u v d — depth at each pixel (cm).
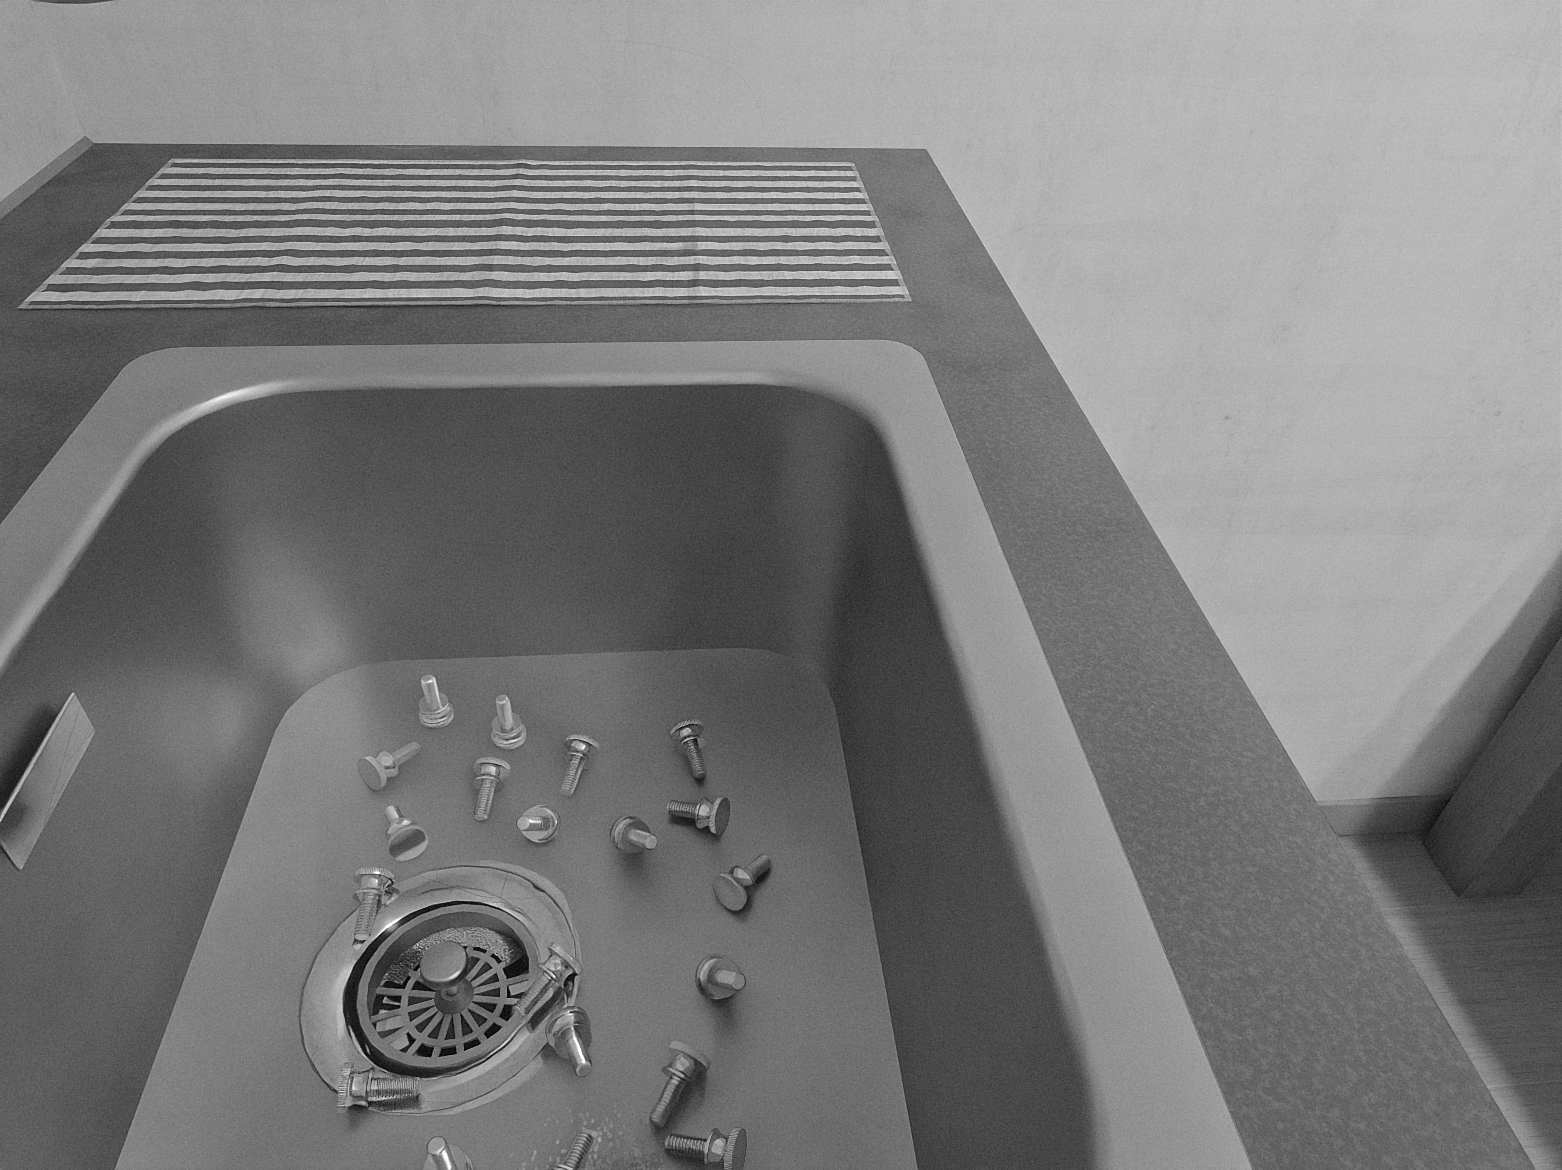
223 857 51.0
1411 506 109.7
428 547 58.1
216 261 61.3
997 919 33.1
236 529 53.3
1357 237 90.0
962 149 82.2
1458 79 82.3
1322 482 106.6
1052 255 88.5
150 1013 44.2
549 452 55.2
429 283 60.0
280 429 52.6
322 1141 42.7
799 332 57.2
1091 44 78.2
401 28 73.4
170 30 72.2
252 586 55.1
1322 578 115.1
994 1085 33.5
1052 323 92.5
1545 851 132.6
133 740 44.5
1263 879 31.2
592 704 61.1
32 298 57.0
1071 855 31.5
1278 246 89.8
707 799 54.7
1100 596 41.0
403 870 52.6
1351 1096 26.4
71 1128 38.8
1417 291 93.8
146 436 47.2
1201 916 30.2
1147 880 31.1
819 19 75.5
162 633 47.3
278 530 55.2
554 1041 44.5
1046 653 38.4
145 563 46.3
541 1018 46.9
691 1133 43.3
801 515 58.0
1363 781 139.2
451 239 64.8
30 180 69.1
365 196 69.7
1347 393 100.0
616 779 57.2
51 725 38.2
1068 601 40.7
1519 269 93.3
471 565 59.1
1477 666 126.7
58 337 53.9
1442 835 140.3
